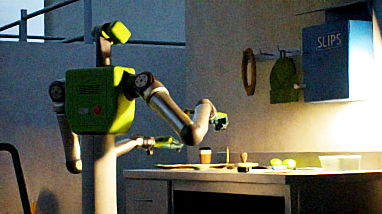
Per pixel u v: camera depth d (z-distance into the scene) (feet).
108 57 13.625
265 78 15.258
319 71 13.289
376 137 12.895
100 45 13.609
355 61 12.777
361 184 12.222
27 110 21.640
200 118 12.939
